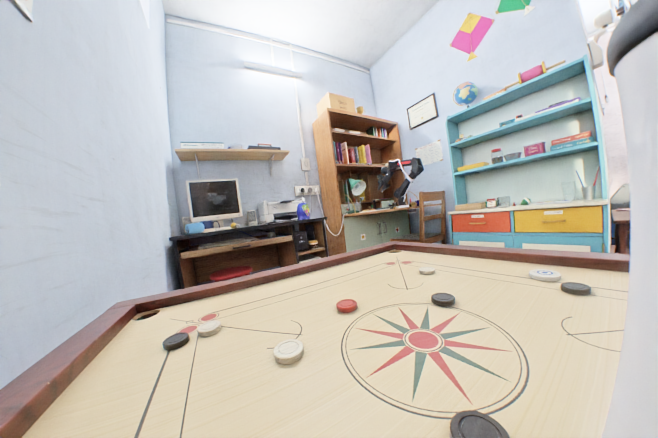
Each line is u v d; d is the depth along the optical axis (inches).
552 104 40.15
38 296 9.71
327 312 10.85
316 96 80.74
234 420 4.82
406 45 75.16
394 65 82.38
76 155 14.81
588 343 5.14
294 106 75.98
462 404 4.43
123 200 23.34
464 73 59.06
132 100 28.34
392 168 65.56
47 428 4.21
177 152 50.99
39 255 10.27
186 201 58.66
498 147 54.57
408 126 82.44
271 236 54.90
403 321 8.87
